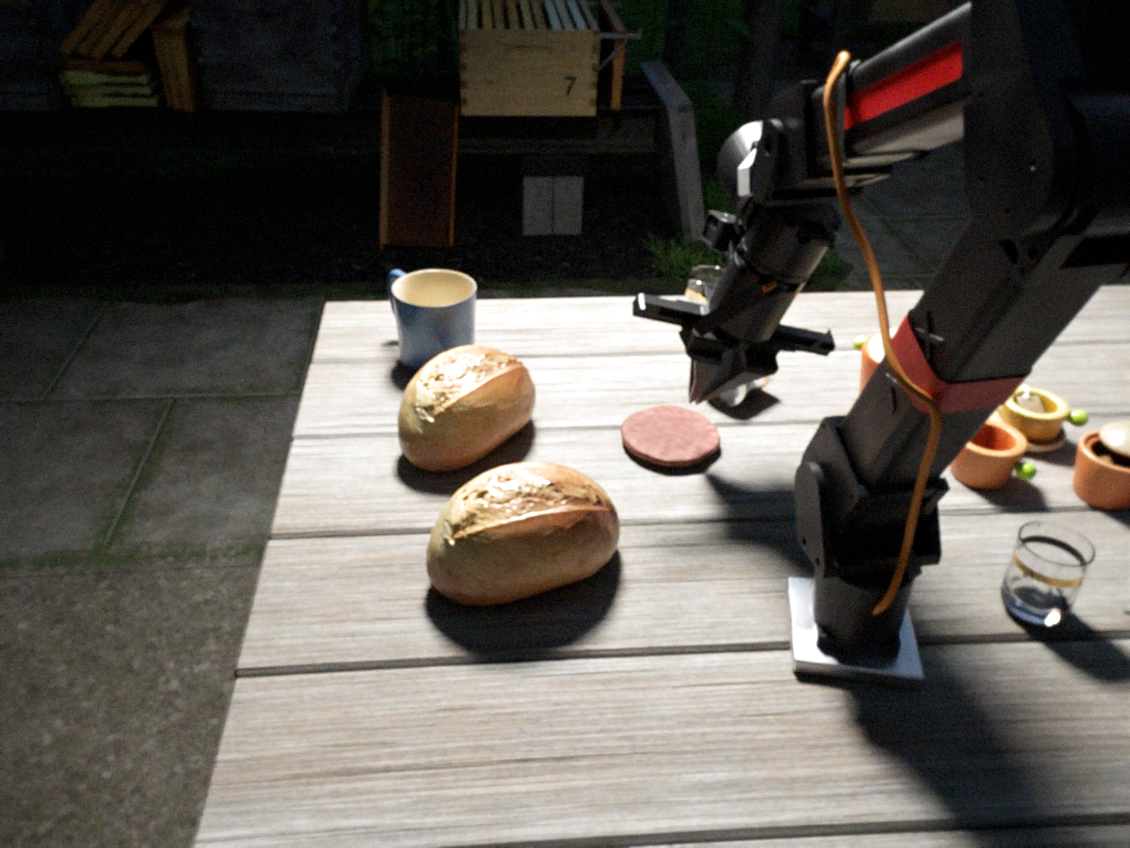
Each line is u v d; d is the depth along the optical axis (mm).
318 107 2962
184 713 1592
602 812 562
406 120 3039
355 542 753
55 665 1674
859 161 591
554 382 963
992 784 586
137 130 3095
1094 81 430
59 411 2329
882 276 3075
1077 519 798
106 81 2890
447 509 693
